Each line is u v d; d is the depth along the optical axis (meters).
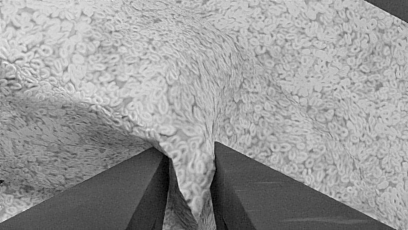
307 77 0.175
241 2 0.180
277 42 0.177
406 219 0.178
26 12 0.137
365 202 0.160
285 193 0.111
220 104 0.145
